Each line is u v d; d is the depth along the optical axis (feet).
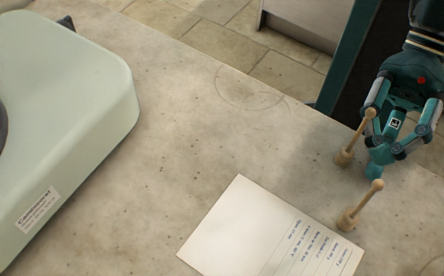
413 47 1.459
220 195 1.491
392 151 1.371
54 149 1.218
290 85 5.840
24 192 1.146
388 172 1.588
